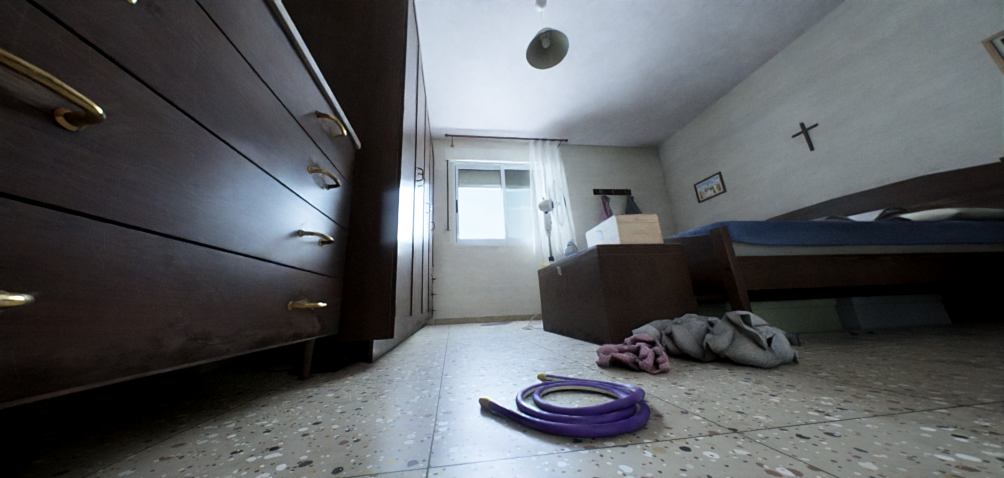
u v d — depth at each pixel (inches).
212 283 15.22
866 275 42.36
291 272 22.72
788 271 40.80
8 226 8.23
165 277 12.73
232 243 16.64
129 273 11.31
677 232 139.98
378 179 43.60
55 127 9.24
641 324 41.01
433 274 118.83
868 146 75.82
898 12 70.49
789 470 10.76
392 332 37.78
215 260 15.43
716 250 41.89
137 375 11.55
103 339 10.44
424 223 81.73
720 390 20.26
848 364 26.04
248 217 17.98
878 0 73.75
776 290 96.22
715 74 104.49
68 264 9.51
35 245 8.76
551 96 112.24
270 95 20.32
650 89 110.64
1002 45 57.10
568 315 54.43
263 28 19.64
